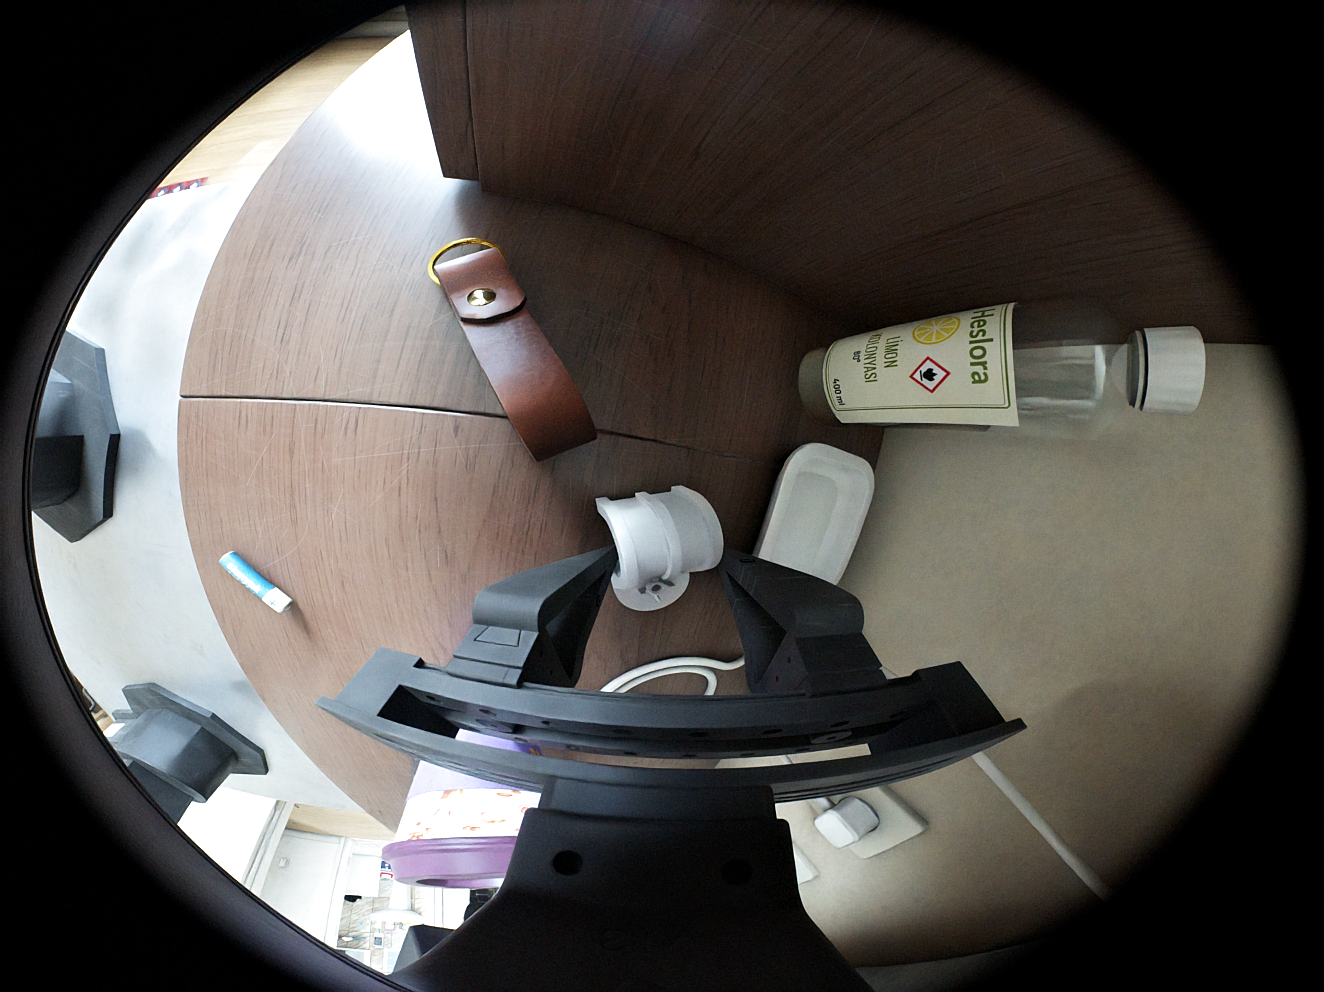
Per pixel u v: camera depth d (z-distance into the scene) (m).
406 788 0.157
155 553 0.083
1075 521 0.079
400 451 0.105
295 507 0.093
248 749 0.127
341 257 0.065
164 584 0.089
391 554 0.115
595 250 0.101
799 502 0.177
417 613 0.126
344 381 0.087
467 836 0.054
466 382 0.106
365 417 0.095
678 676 0.199
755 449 0.160
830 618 0.064
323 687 0.115
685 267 0.115
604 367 0.122
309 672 0.110
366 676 0.052
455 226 0.077
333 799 0.187
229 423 0.069
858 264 0.094
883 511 0.195
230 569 0.077
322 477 0.095
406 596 0.122
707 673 0.198
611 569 0.136
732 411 0.148
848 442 0.184
